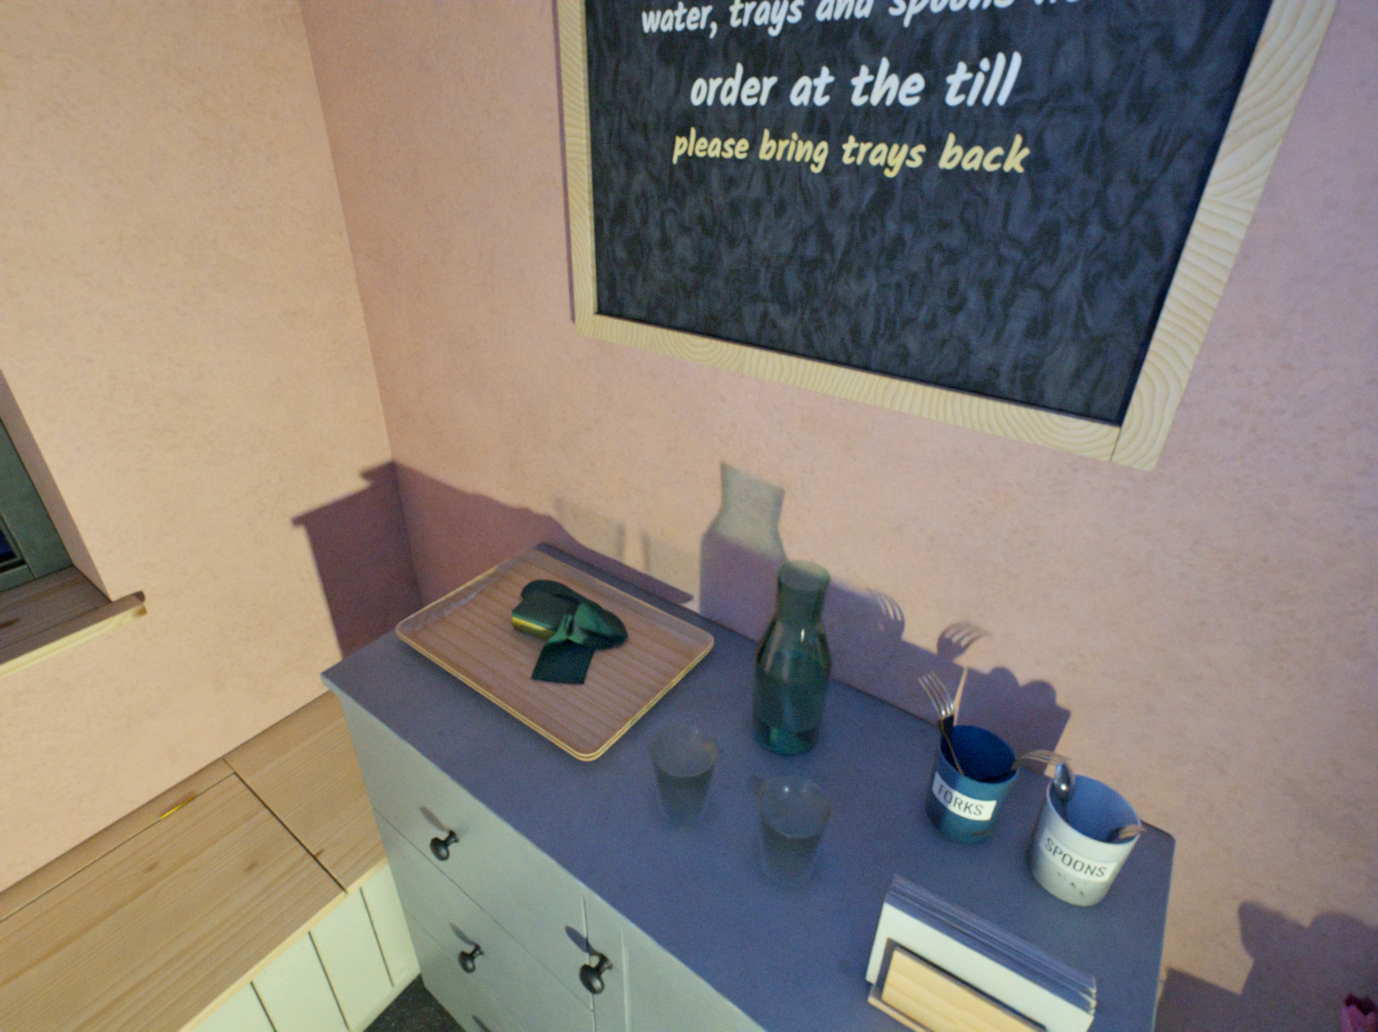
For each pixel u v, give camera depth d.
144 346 1.114
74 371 1.054
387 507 1.571
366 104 1.143
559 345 1.084
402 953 1.384
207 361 1.192
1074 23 0.561
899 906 0.589
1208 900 0.792
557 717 0.917
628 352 1.003
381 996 1.372
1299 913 0.738
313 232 1.269
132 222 1.057
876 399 0.775
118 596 1.190
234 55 1.098
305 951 1.179
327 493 1.443
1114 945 0.683
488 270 1.117
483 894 0.969
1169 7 0.526
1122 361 0.629
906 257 0.707
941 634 0.868
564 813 0.804
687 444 1.002
